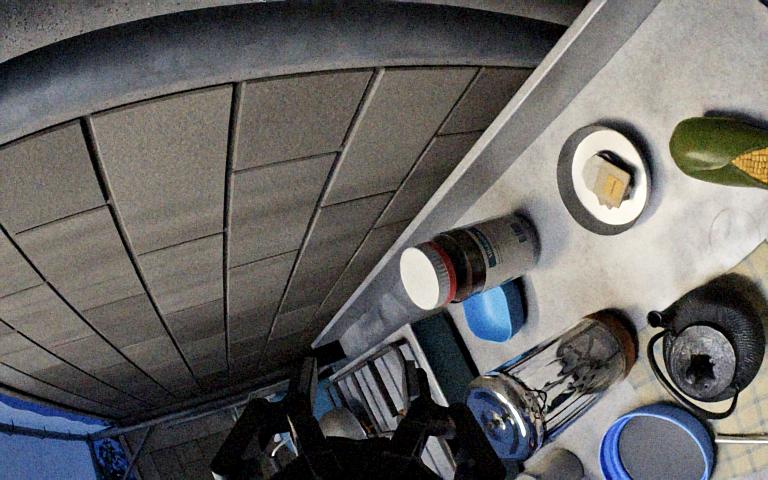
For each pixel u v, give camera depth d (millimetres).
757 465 265
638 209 394
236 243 867
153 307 957
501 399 350
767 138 214
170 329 1166
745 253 289
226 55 274
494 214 598
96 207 530
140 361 1327
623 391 455
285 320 1673
